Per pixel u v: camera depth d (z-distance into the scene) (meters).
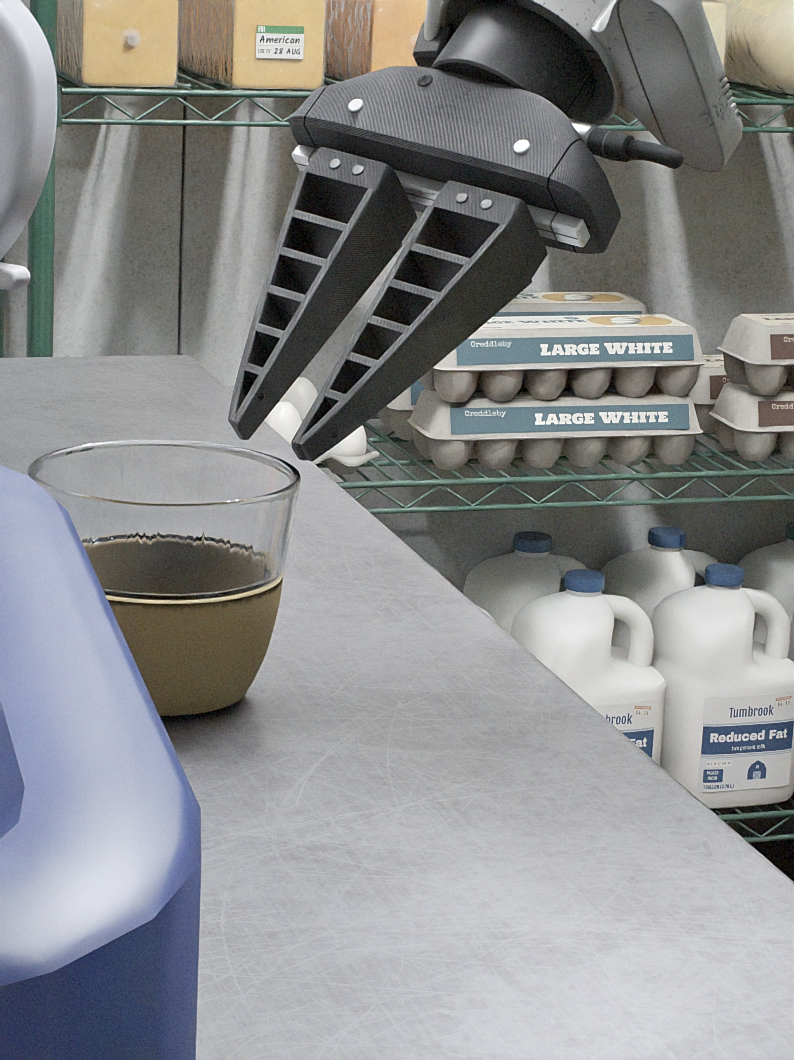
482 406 2.646
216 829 0.772
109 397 1.340
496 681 0.919
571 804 0.805
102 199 2.769
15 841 0.228
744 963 0.696
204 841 0.762
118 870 0.223
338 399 0.896
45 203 2.426
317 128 0.959
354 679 0.914
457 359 2.610
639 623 2.805
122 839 0.230
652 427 2.697
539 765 0.838
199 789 0.803
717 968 0.692
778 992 0.679
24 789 0.241
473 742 0.856
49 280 2.447
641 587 2.929
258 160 2.808
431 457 2.661
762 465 2.744
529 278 0.925
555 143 0.911
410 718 0.876
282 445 1.254
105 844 0.229
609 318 2.719
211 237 2.815
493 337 2.624
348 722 0.869
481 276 0.907
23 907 0.215
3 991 0.205
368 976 0.678
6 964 0.206
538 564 2.912
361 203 0.934
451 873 0.747
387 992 0.669
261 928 0.704
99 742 0.254
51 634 0.287
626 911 0.726
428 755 0.842
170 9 2.432
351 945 0.696
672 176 2.955
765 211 3.000
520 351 2.632
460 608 1.003
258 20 2.461
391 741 0.853
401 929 0.708
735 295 3.016
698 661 2.782
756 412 2.740
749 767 2.819
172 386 1.373
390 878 0.742
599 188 0.908
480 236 0.921
